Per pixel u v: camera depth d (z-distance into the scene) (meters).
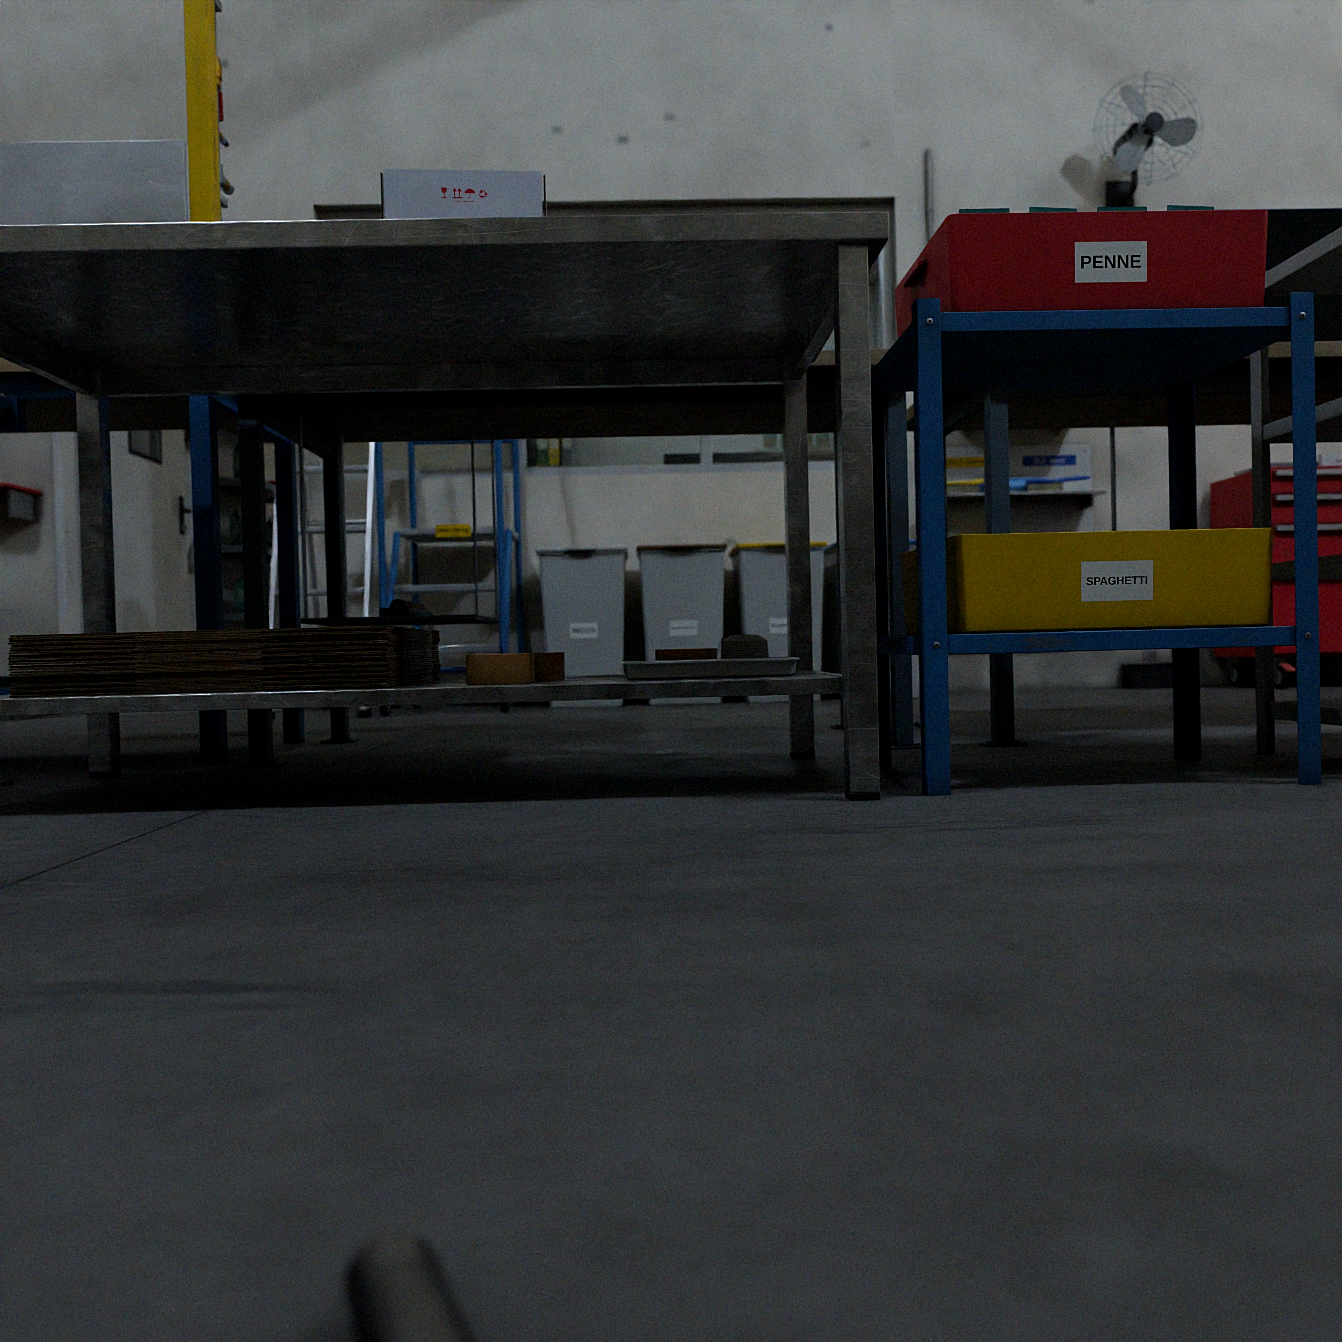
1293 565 2.018
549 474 5.006
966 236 1.682
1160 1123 0.530
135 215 2.518
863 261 1.629
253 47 4.869
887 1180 0.481
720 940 0.882
